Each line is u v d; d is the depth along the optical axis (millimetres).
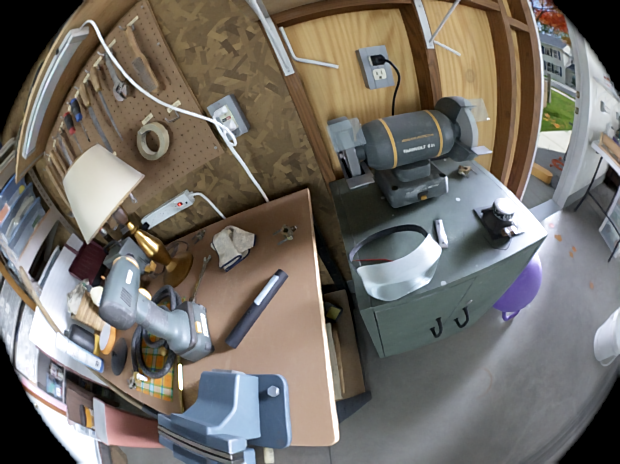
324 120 586
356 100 542
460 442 427
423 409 645
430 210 446
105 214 271
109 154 287
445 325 587
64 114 190
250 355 309
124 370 332
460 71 434
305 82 491
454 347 796
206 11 227
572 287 555
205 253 555
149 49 240
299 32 373
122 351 371
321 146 568
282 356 295
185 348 283
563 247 737
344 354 816
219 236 501
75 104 201
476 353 719
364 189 575
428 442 505
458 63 413
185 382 291
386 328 461
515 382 494
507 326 716
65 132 259
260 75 399
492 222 347
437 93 444
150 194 568
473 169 486
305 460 595
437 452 441
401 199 456
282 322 339
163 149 426
